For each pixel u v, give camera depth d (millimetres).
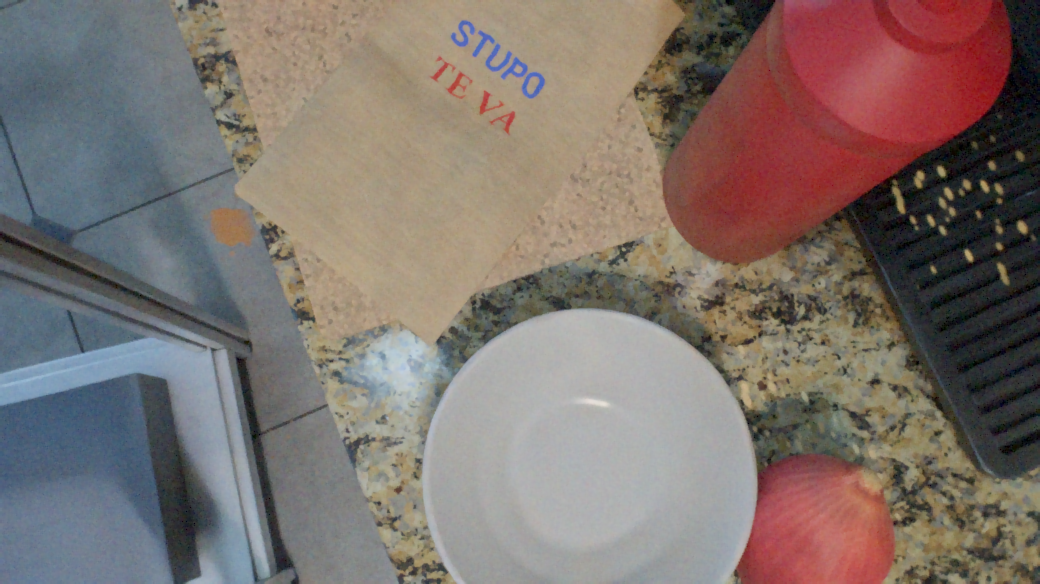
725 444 423
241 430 1228
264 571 1195
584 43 482
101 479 1104
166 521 1107
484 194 472
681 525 436
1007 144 484
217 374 1241
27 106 1451
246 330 1391
